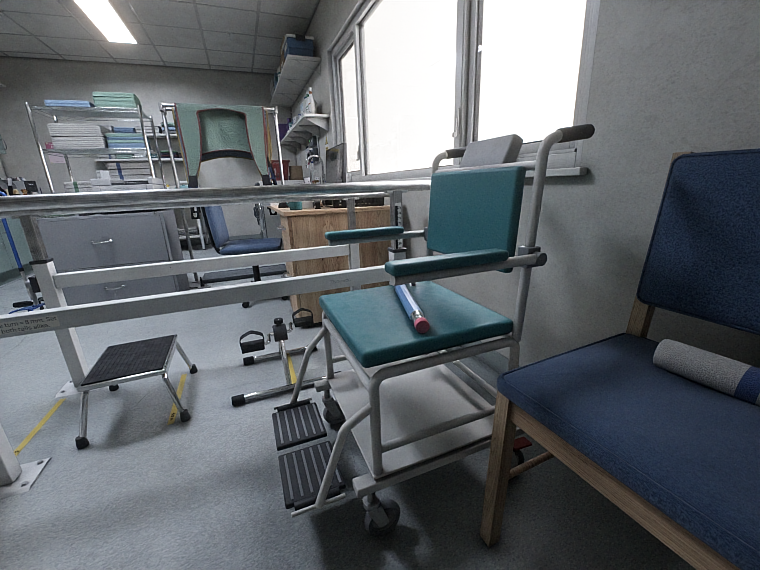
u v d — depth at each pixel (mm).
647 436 492
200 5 3285
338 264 2086
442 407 1013
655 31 802
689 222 714
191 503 948
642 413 542
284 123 5644
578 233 1079
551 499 924
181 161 5224
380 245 2162
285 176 4660
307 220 1941
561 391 619
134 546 832
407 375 1191
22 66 4256
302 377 1129
